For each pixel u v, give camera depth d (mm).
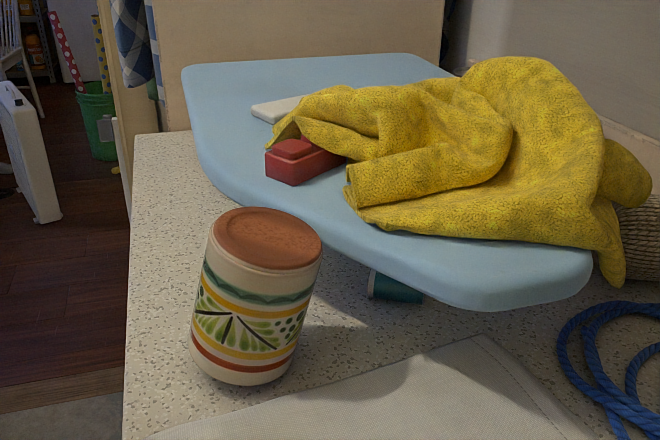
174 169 725
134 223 598
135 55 879
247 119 564
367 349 428
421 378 396
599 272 523
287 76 714
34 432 1471
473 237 352
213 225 359
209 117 569
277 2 822
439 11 896
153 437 342
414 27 896
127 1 856
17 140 2273
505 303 323
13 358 1715
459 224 348
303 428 354
